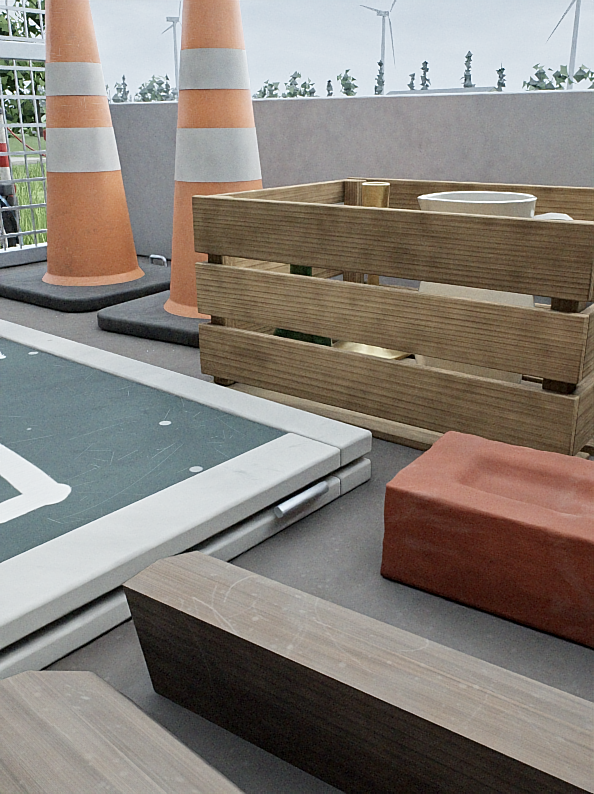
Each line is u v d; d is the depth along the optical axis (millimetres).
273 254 691
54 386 701
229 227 714
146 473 528
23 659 384
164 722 362
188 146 968
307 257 669
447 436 517
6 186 3460
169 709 370
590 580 397
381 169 1176
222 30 930
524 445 593
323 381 696
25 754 250
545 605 416
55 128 1164
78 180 1176
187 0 929
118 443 577
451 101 1076
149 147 1484
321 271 916
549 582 410
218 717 356
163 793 241
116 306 1073
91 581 407
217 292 746
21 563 418
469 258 578
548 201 797
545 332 558
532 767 248
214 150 959
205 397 662
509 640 417
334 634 312
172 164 1457
